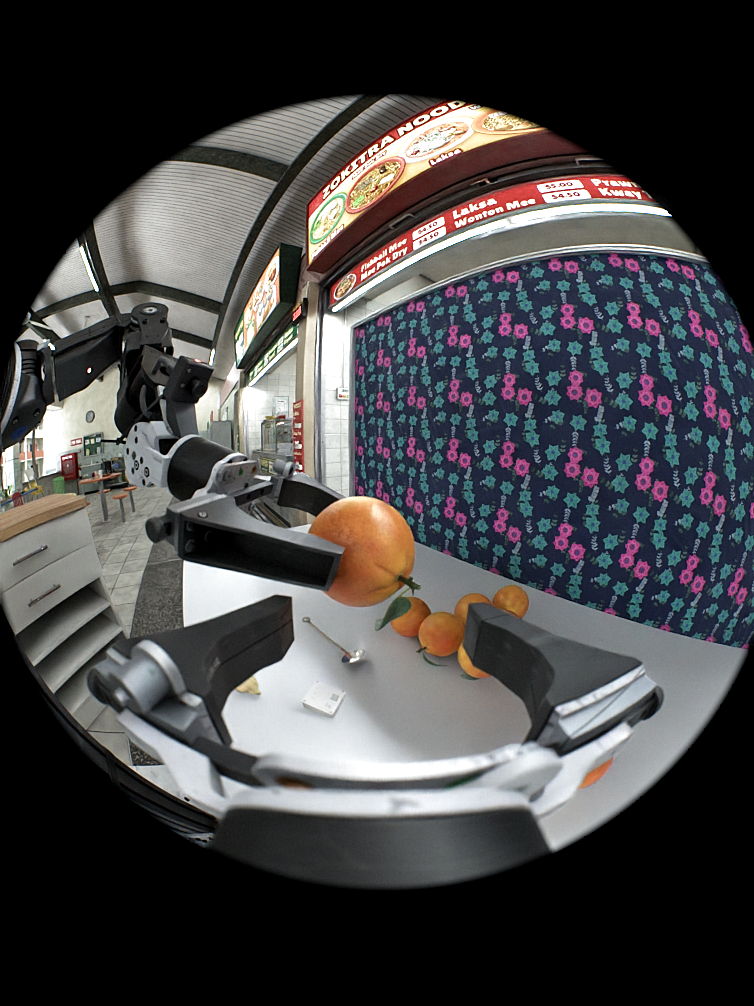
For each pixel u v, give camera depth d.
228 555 0.124
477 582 0.618
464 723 0.246
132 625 0.998
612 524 0.408
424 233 0.814
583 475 0.454
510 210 0.488
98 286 1.014
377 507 0.162
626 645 0.295
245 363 3.193
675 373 0.237
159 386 0.169
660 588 0.305
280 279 1.575
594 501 0.439
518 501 0.587
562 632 0.392
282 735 0.218
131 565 1.681
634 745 0.093
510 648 0.084
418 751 0.209
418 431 0.816
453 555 0.766
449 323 0.654
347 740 0.226
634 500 0.364
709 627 0.162
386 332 0.863
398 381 0.854
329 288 1.482
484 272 0.515
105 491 2.886
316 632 0.440
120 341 0.167
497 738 0.211
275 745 0.200
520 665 0.077
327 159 0.707
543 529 0.541
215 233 1.420
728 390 0.124
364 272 1.180
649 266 0.173
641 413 0.327
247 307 2.458
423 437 0.804
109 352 0.164
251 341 2.500
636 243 0.519
